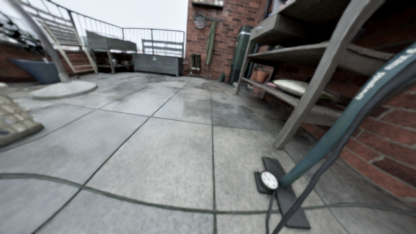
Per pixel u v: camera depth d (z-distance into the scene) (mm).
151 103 808
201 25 2041
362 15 213
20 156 267
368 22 412
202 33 2120
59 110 525
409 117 310
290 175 288
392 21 363
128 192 258
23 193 201
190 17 1966
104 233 172
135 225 198
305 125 770
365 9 208
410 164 303
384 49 366
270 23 659
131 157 361
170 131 533
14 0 494
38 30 550
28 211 181
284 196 287
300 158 465
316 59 521
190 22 2015
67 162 281
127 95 901
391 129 333
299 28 606
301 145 563
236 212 258
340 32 249
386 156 336
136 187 275
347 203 278
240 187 321
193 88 1419
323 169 128
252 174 369
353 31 232
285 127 472
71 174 254
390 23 365
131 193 258
